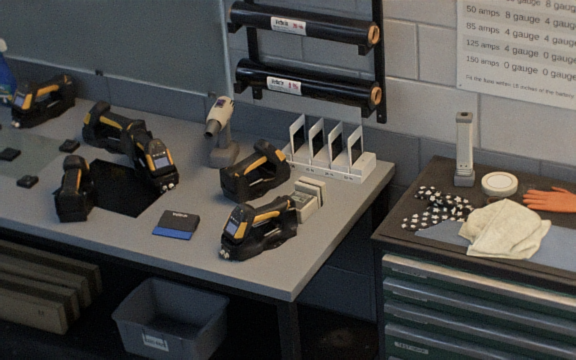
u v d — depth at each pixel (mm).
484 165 4272
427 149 4379
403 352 4158
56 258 5113
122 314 4770
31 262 5102
